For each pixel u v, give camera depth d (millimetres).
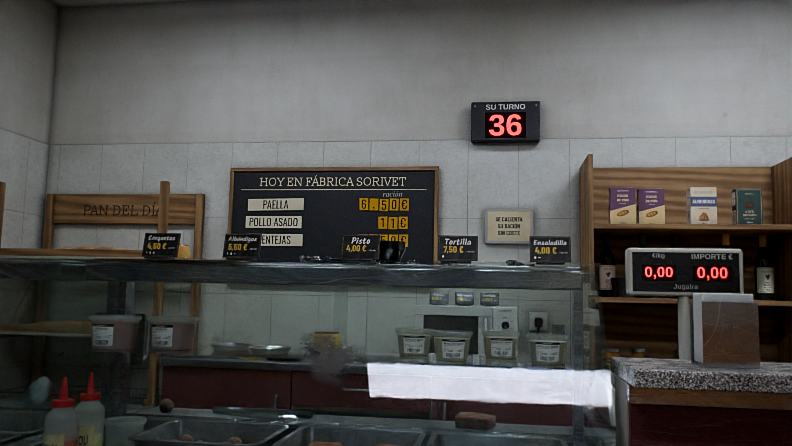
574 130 3415
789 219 3027
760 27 3339
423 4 3601
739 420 1102
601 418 1659
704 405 1110
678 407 1118
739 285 1466
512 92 3481
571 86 3441
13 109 3549
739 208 3023
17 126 3579
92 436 1557
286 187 3571
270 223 3557
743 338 1146
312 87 3640
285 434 1786
